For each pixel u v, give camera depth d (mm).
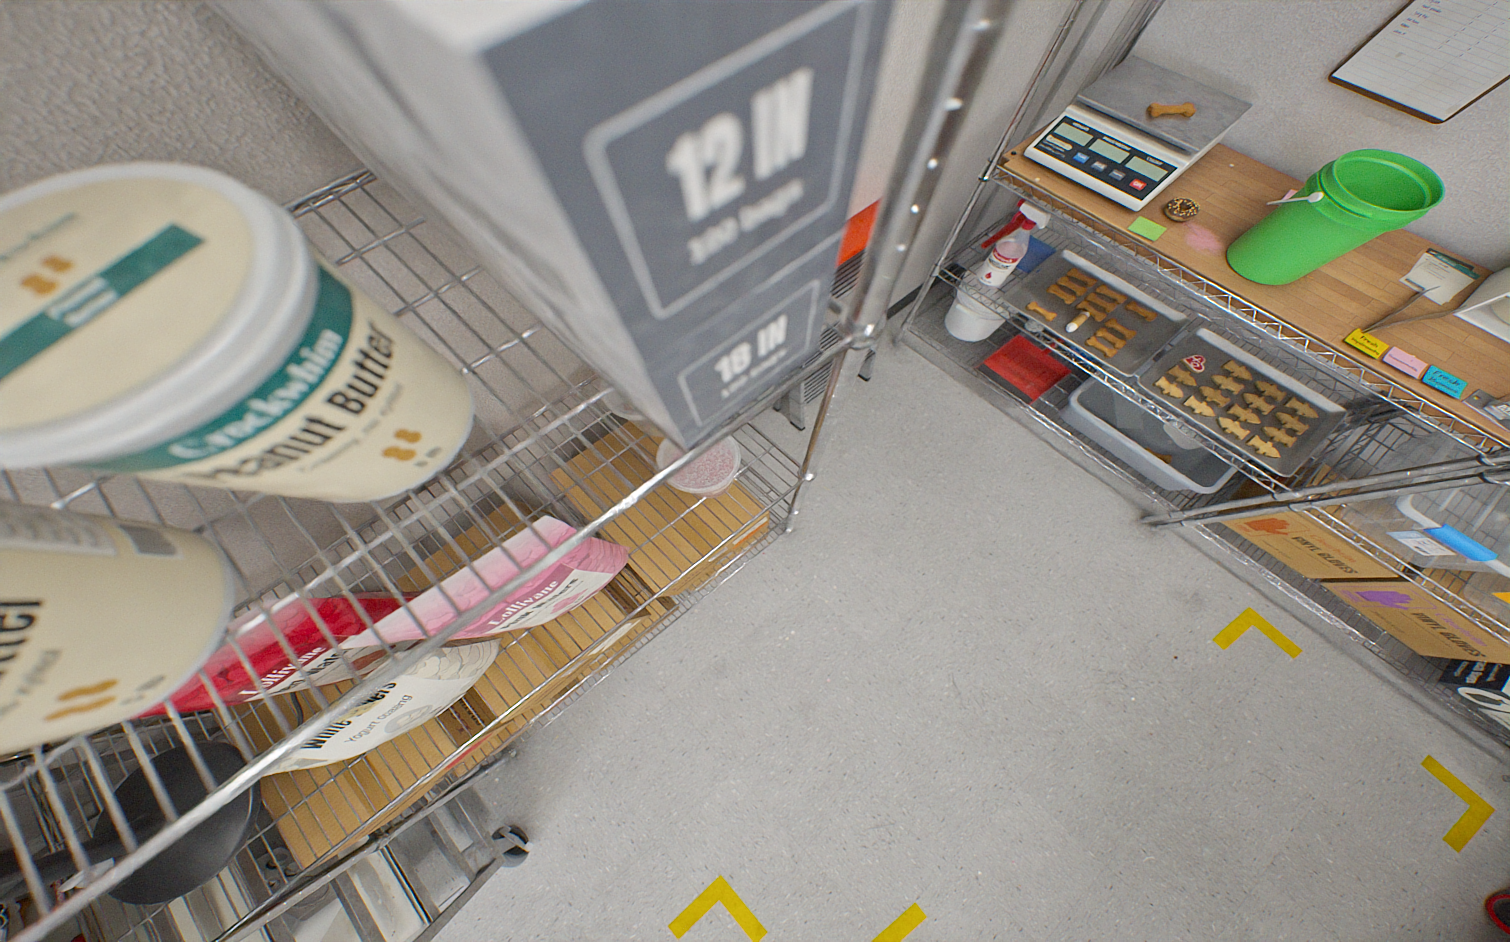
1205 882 1269
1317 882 1263
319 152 404
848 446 1742
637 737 1420
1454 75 812
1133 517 1625
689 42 100
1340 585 1347
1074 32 1090
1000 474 1691
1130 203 981
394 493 291
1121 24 1068
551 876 1304
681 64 102
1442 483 913
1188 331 1354
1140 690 1436
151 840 231
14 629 188
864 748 1397
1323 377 1297
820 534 1628
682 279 161
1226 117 950
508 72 83
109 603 218
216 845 592
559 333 310
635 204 123
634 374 210
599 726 1433
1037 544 1599
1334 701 1414
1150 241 976
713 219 148
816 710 1435
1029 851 1301
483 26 78
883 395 1814
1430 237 978
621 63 94
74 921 801
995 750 1388
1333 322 897
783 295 220
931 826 1326
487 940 1258
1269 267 894
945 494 1669
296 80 274
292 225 192
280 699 836
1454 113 839
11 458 155
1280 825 1309
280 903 730
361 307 222
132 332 165
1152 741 1387
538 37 82
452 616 468
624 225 126
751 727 1423
